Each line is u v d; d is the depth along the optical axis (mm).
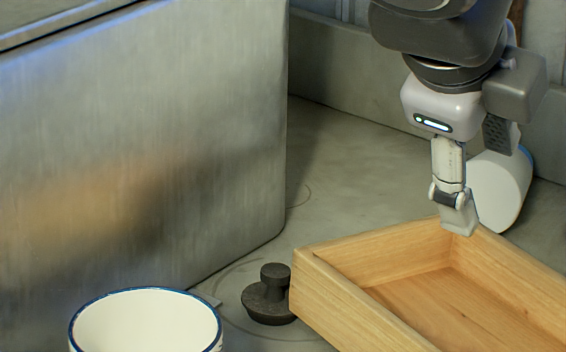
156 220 1007
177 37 966
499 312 1024
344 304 958
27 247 910
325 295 976
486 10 560
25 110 873
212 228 1062
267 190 1105
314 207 1185
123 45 925
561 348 985
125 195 972
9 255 899
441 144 646
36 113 881
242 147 1062
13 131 870
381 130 1321
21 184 889
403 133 1316
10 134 869
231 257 1093
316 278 982
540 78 606
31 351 943
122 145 954
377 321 929
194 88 996
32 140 885
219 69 1012
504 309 1029
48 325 949
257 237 1113
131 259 997
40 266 925
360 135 1311
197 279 1066
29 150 886
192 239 1047
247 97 1048
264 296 1031
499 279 1037
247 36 1027
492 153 1148
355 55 1321
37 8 884
